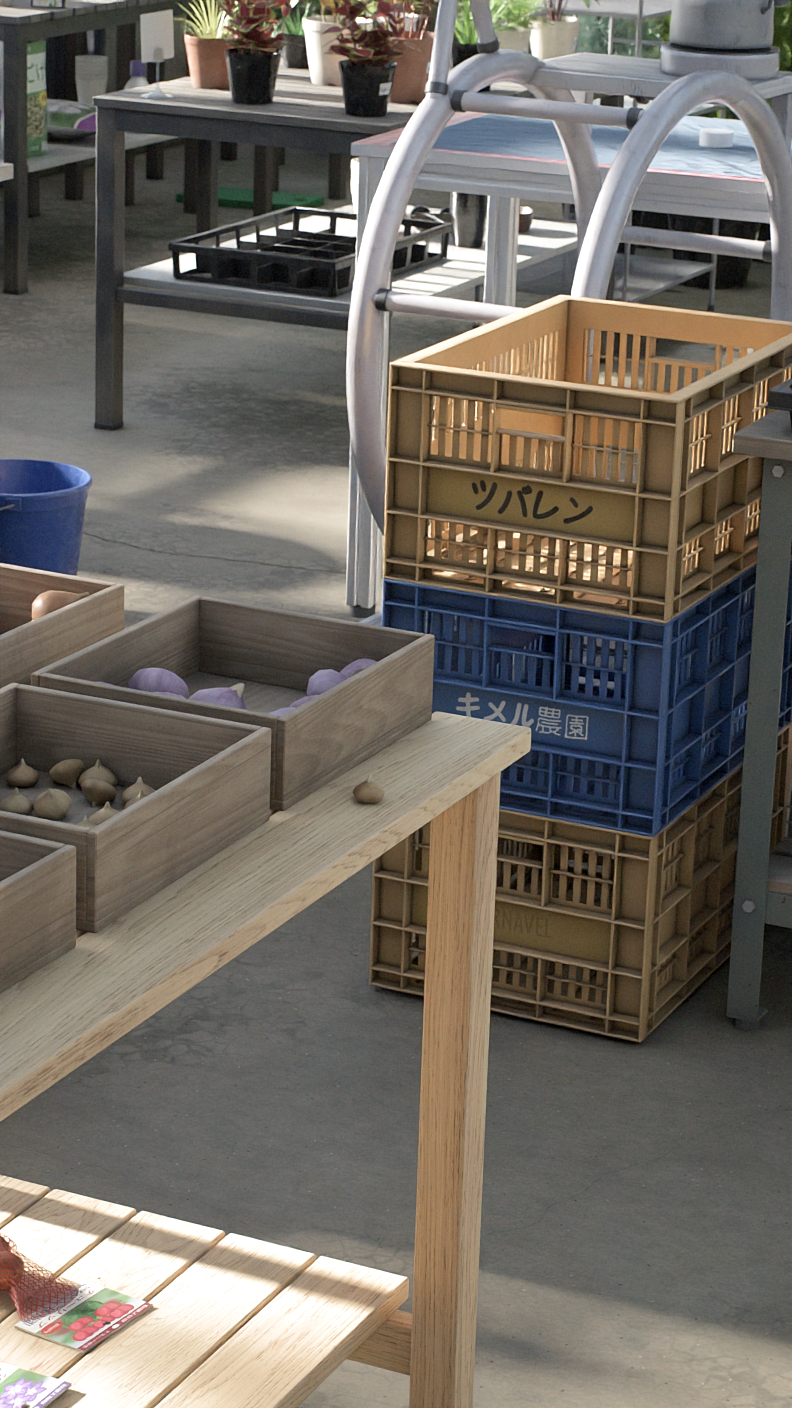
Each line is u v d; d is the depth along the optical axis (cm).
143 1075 387.8
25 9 836.7
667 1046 400.7
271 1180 362.4
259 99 678.4
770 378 408.9
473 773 268.9
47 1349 284.6
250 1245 304.3
